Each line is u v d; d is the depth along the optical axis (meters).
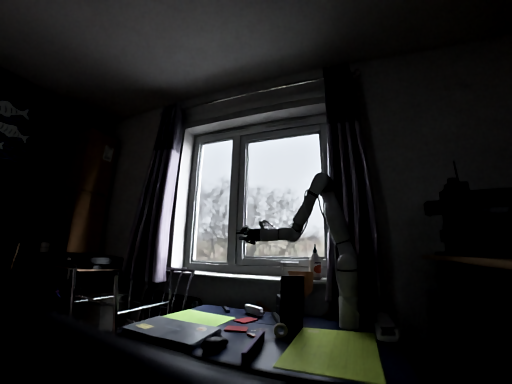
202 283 1.617
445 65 1.381
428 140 1.318
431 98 1.367
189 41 1.481
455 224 0.830
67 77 1.758
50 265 1.395
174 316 1.095
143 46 1.502
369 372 0.576
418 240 1.213
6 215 1.618
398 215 1.286
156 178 1.787
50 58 1.558
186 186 2.010
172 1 1.195
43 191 1.869
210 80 1.880
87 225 1.928
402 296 1.172
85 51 1.511
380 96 1.495
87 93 1.976
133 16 1.274
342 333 0.893
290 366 0.626
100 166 2.092
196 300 1.589
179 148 1.939
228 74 1.811
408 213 1.268
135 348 0.195
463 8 1.162
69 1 1.171
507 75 1.236
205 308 1.311
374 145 1.434
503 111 1.200
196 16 1.295
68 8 1.209
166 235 1.684
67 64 1.621
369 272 1.232
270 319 1.129
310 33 1.404
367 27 1.324
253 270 1.665
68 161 2.034
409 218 1.259
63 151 2.053
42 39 1.402
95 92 1.969
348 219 1.227
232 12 1.273
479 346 0.998
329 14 1.261
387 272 1.232
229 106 1.930
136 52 1.551
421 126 1.352
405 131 1.382
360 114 1.516
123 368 0.163
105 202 2.123
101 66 1.663
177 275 1.705
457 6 1.154
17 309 1.481
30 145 1.770
